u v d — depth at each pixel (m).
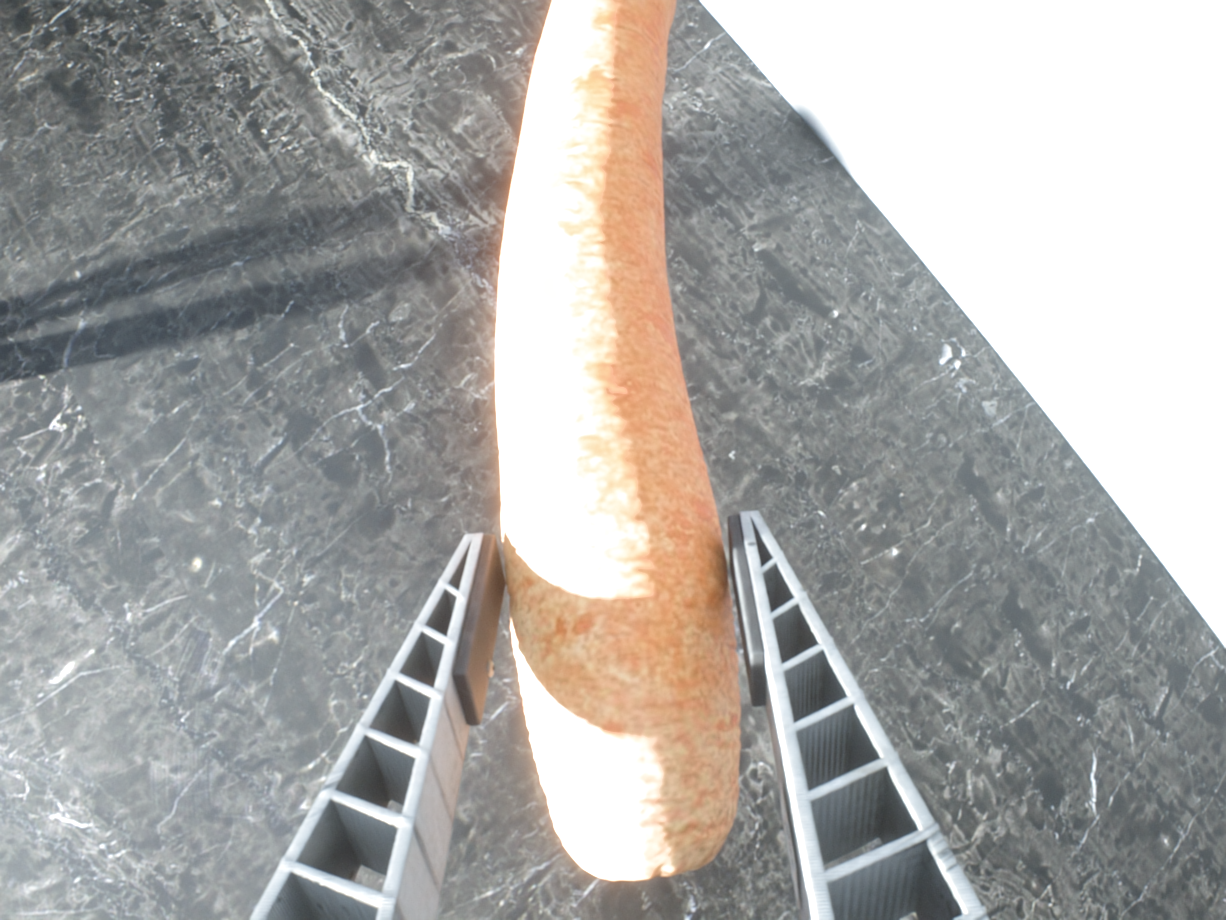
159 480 0.381
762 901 0.369
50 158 0.419
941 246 0.470
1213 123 0.316
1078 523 0.454
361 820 0.100
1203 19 0.299
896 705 0.406
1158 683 0.433
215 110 0.443
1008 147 0.401
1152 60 0.323
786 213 0.483
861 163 0.486
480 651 0.127
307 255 0.426
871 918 0.091
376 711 0.112
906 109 0.439
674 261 0.460
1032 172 0.397
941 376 0.467
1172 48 0.314
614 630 0.128
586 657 0.128
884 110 0.451
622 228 0.150
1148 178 0.351
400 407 0.410
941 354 0.471
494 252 0.444
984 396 0.468
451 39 0.482
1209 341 0.366
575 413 0.139
